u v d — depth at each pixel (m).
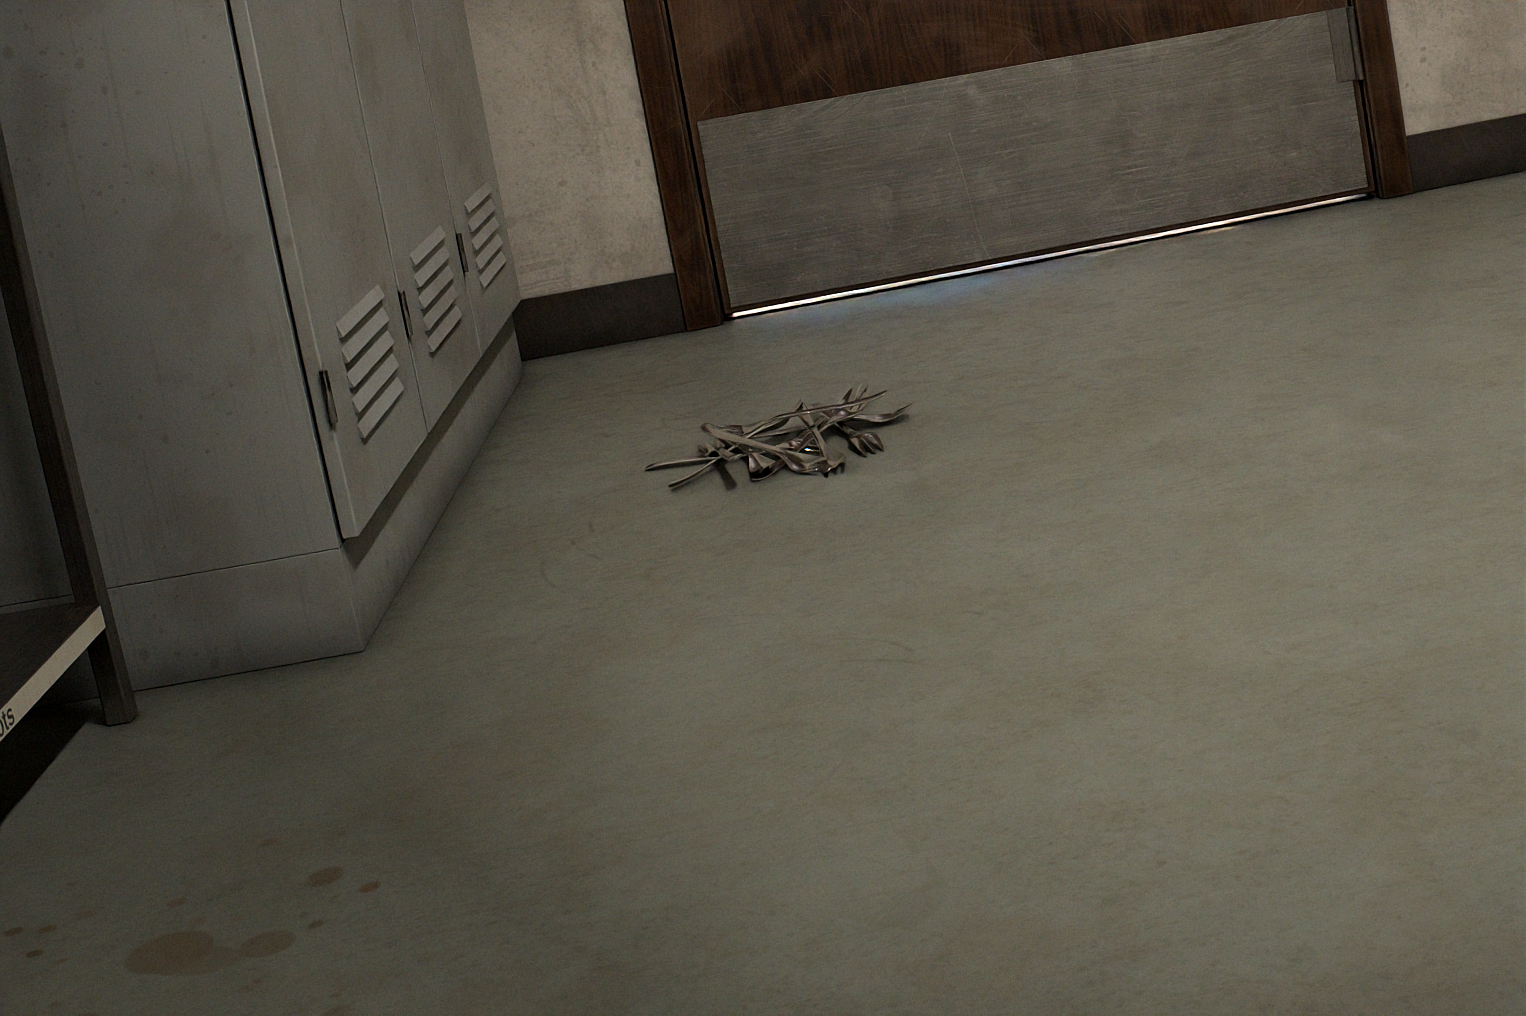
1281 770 1.132
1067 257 2.623
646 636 1.495
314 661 1.535
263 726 1.413
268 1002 1.020
